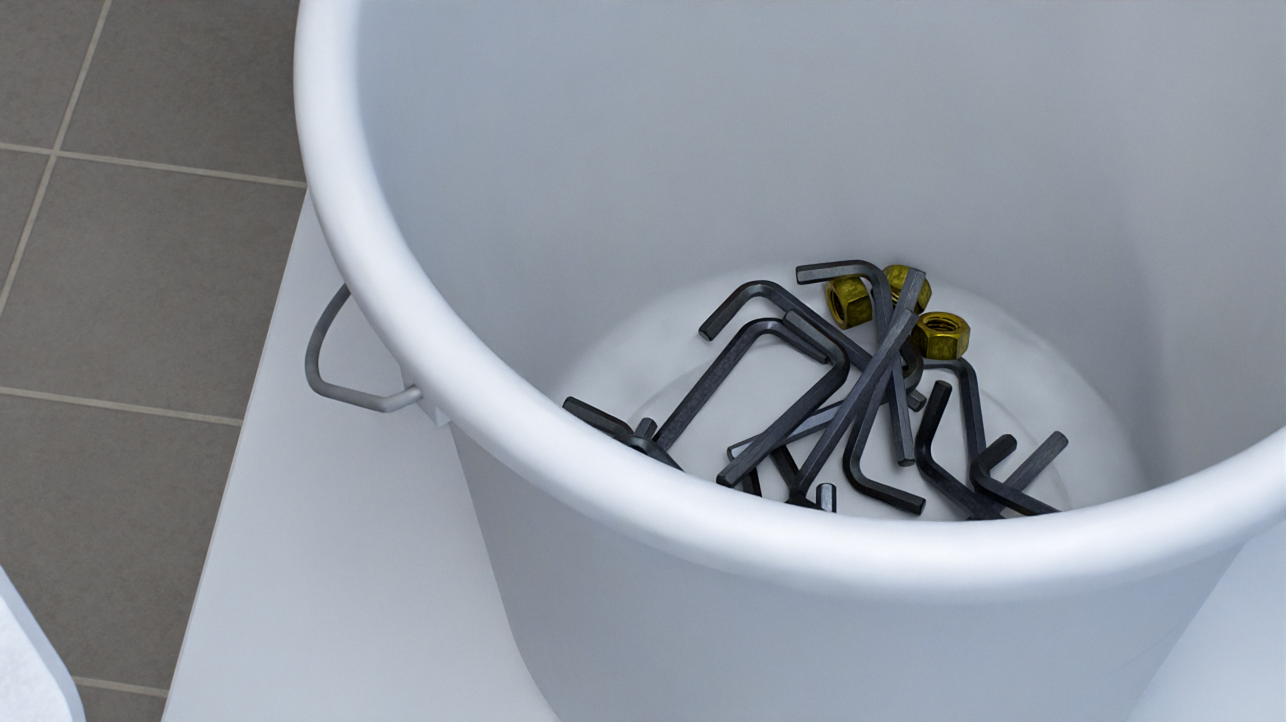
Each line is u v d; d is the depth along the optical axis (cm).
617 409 84.6
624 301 84.3
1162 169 74.9
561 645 68.8
